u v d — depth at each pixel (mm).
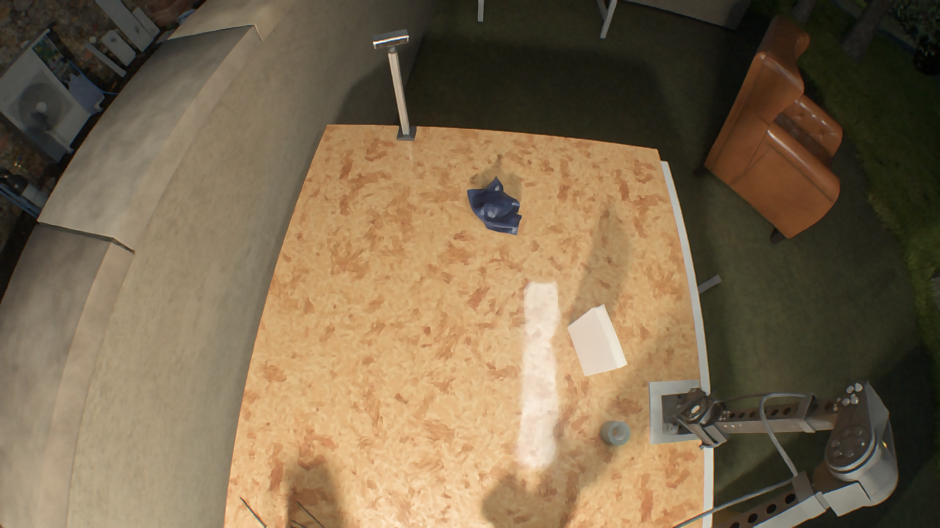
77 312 377
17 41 1599
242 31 726
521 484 645
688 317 814
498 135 1104
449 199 988
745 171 1732
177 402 615
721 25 3290
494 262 896
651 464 647
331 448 678
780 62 1177
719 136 1747
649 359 768
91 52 2573
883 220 1861
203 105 636
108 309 435
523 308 838
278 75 937
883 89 3024
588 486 635
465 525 603
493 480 651
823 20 3965
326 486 636
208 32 758
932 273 1575
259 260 972
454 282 871
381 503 624
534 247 916
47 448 269
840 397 275
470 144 1086
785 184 1539
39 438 271
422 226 947
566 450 677
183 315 656
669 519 578
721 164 1855
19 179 1191
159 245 579
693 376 740
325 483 639
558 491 634
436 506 624
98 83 2800
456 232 938
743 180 1781
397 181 1019
